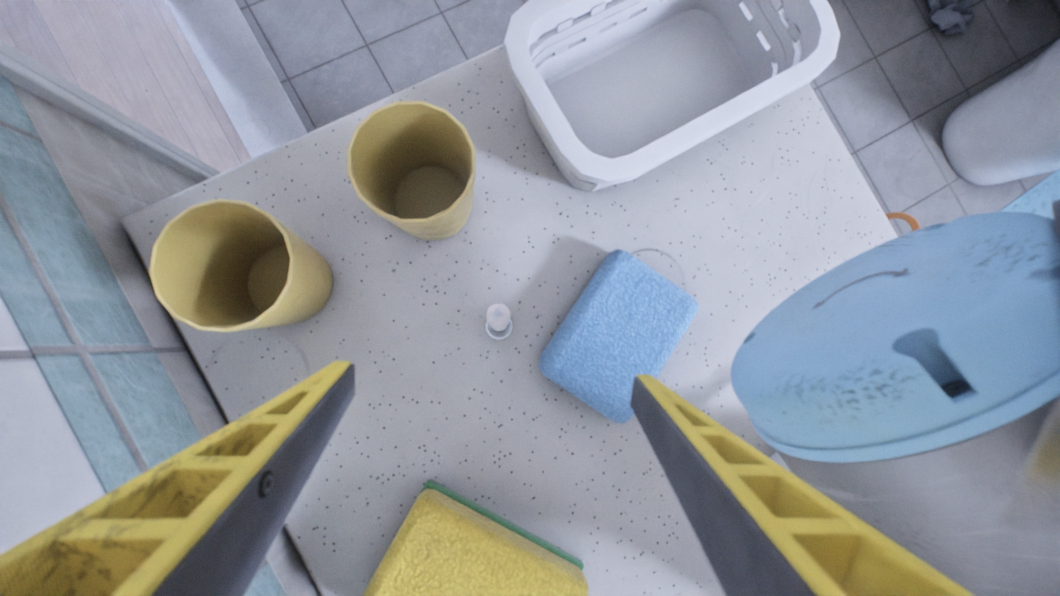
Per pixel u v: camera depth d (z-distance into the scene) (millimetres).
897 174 1185
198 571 53
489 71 283
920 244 132
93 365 192
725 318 286
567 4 230
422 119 222
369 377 260
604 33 271
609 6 251
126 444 188
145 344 227
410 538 223
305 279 215
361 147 213
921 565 61
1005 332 87
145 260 252
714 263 288
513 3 1109
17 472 147
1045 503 87
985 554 97
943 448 93
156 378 222
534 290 274
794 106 303
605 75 287
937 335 94
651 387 115
